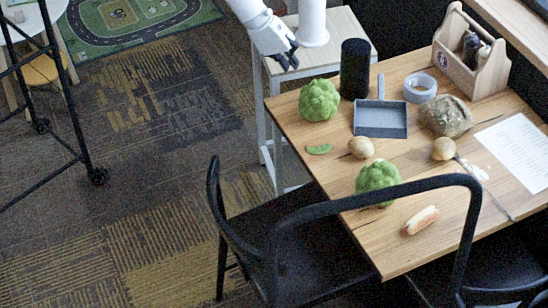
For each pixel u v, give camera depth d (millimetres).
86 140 3470
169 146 3423
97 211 3165
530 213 2157
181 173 3303
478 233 2093
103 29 4071
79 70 3836
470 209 1647
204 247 3017
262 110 3069
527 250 2381
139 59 3877
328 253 2404
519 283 2289
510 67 2597
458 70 2483
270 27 1962
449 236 2089
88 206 3186
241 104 3603
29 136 3504
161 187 3250
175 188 3243
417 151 2321
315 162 2306
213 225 3095
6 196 3240
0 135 3518
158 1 4237
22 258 2998
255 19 1942
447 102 2341
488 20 2574
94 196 3225
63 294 2871
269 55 2072
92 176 3195
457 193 2199
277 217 2515
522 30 2479
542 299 2250
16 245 3046
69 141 3469
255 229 2482
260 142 3197
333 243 2431
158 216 3137
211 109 3586
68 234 3082
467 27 2585
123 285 2897
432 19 2991
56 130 3526
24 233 3090
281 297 2295
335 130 2400
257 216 2522
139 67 3830
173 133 3481
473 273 2325
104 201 3203
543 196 2177
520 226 2894
